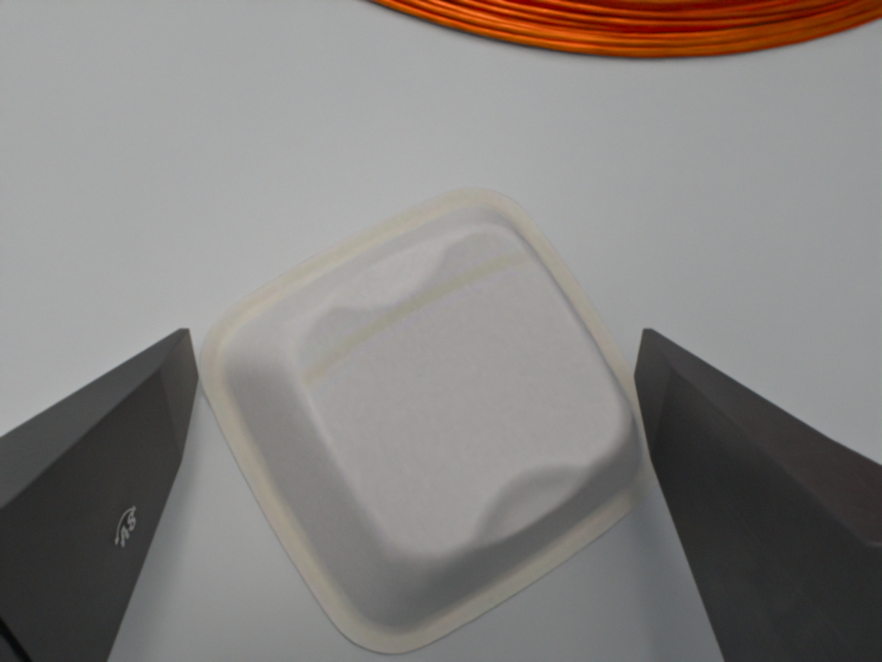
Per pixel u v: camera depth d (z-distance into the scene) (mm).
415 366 114
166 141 139
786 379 144
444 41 150
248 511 128
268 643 125
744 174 152
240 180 140
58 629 90
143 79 141
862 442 143
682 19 154
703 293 146
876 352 147
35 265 132
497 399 115
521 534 114
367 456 109
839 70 159
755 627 95
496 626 129
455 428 113
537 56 152
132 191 137
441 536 107
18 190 135
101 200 136
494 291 117
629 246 146
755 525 93
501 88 150
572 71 152
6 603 80
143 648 122
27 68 139
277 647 125
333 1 149
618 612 132
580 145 149
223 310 135
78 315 131
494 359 116
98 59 141
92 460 94
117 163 138
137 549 108
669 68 155
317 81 145
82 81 140
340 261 138
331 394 110
